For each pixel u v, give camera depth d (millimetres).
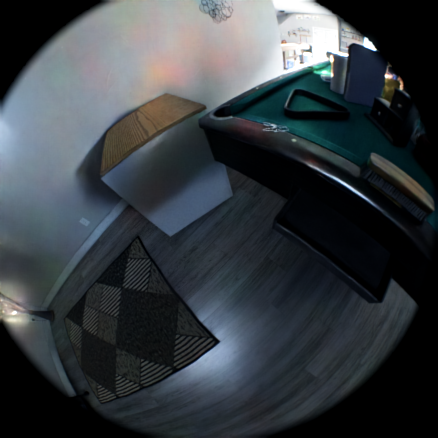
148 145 659
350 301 614
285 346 632
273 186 541
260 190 1237
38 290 1084
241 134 451
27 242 866
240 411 427
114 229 1518
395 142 262
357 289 324
